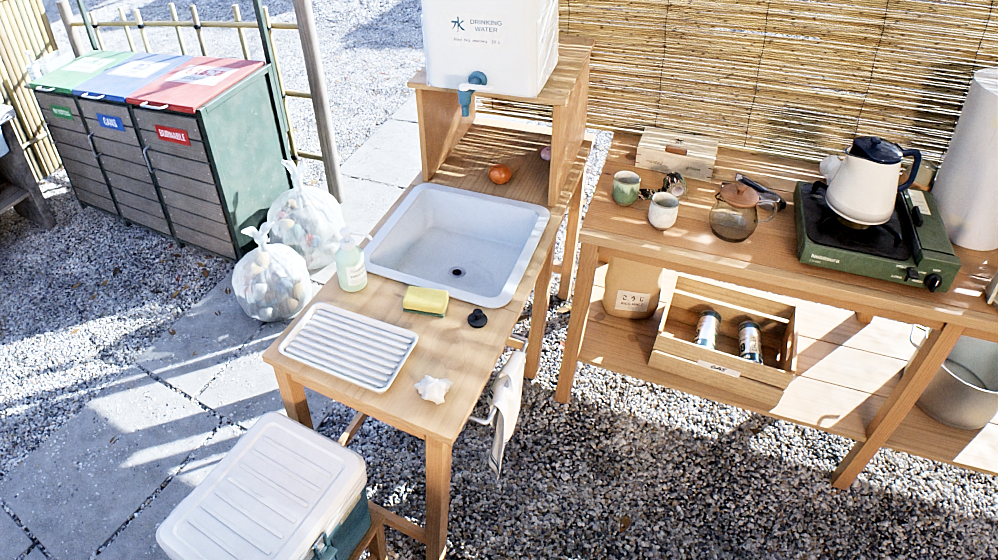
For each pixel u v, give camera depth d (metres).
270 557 0.947
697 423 1.435
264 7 2.570
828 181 1.132
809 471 1.166
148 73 2.702
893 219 0.928
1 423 2.102
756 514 1.141
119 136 2.714
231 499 1.073
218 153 2.356
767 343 1.332
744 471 1.256
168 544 1.006
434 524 1.187
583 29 1.559
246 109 2.443
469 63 1.374
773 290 1.057
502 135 1.818
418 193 1.642
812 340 1.287
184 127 2.334
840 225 0.975
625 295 1.557
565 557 1.242
